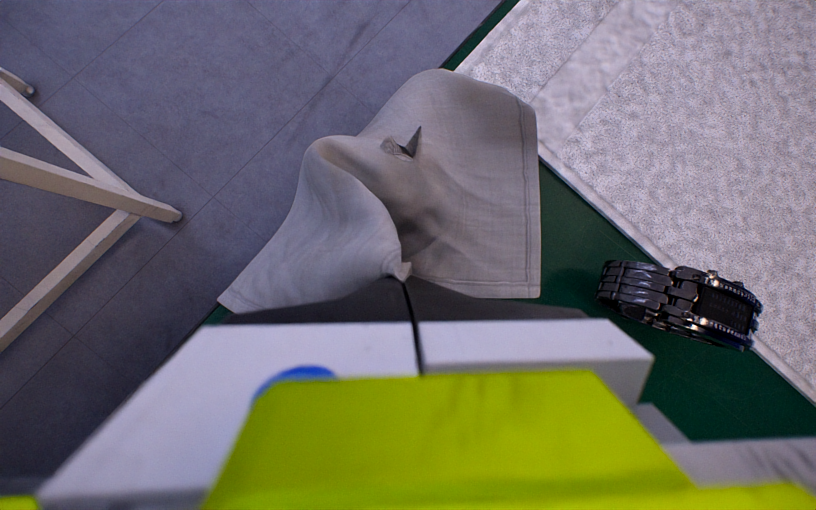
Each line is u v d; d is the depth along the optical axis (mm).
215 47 994
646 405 52
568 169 222
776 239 238
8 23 929
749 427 227
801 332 234
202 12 998
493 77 221
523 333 54
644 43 237
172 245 935
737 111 242
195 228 946
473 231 208
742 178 238
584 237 224
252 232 964
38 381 868
